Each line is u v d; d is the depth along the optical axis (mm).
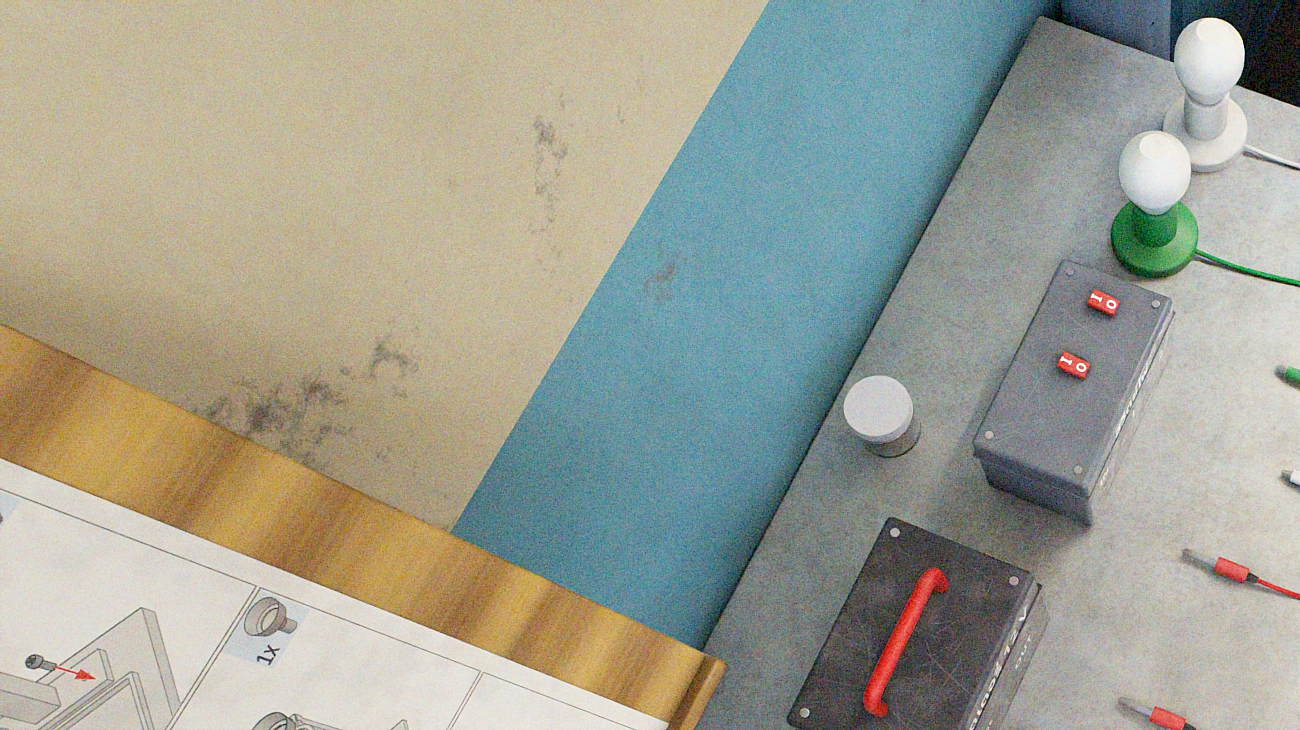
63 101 375
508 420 632
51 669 376
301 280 481
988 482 936
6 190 370
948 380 970
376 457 555
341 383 520
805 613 922
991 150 1024
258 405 485
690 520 859
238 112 430
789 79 758
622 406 725
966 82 1015
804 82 776
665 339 740
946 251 1000
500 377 613
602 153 620
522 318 611
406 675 462
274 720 429
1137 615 921
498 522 657
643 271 692
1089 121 1031
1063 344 874
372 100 480
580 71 582
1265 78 1975
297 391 500
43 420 363
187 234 429
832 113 825
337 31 454
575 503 718
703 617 939
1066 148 1024
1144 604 923
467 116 528
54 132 376
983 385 969
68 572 375
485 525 647
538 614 499
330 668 440
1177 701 904
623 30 599
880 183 936
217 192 434
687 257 728
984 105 1071
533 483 672
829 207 873
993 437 856
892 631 784
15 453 359
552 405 661
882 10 834
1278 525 939
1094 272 889
